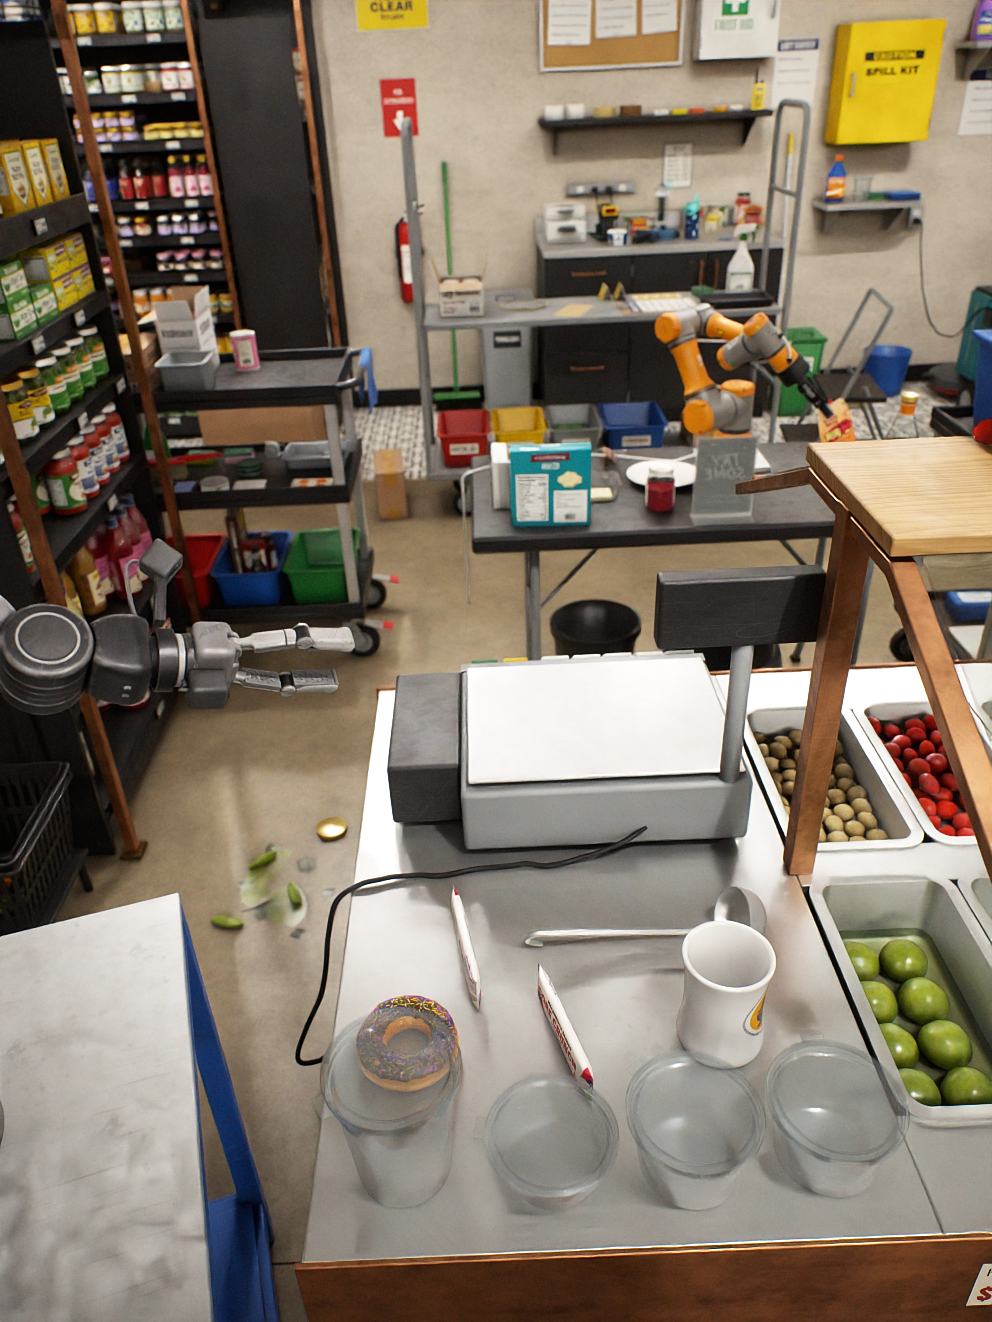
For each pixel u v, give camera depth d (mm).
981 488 933
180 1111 1023
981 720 1456
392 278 5513
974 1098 994
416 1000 1027
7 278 2162
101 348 2687
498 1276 840
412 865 1247
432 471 4236
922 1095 996
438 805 1282
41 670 636
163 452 2921
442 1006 1058
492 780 1200
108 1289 875
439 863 1248
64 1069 1072
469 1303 863
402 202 5312
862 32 4767
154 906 1278
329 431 2939
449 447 4211
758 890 1185
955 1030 1058
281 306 5114
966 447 1029
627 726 1283
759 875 1206
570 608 3022
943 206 5377
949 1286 865
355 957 1121
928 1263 844
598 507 2525
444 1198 878
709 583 1048
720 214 5188
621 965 1095
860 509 920
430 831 1301
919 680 1560
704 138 5181
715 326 2578
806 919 1142
